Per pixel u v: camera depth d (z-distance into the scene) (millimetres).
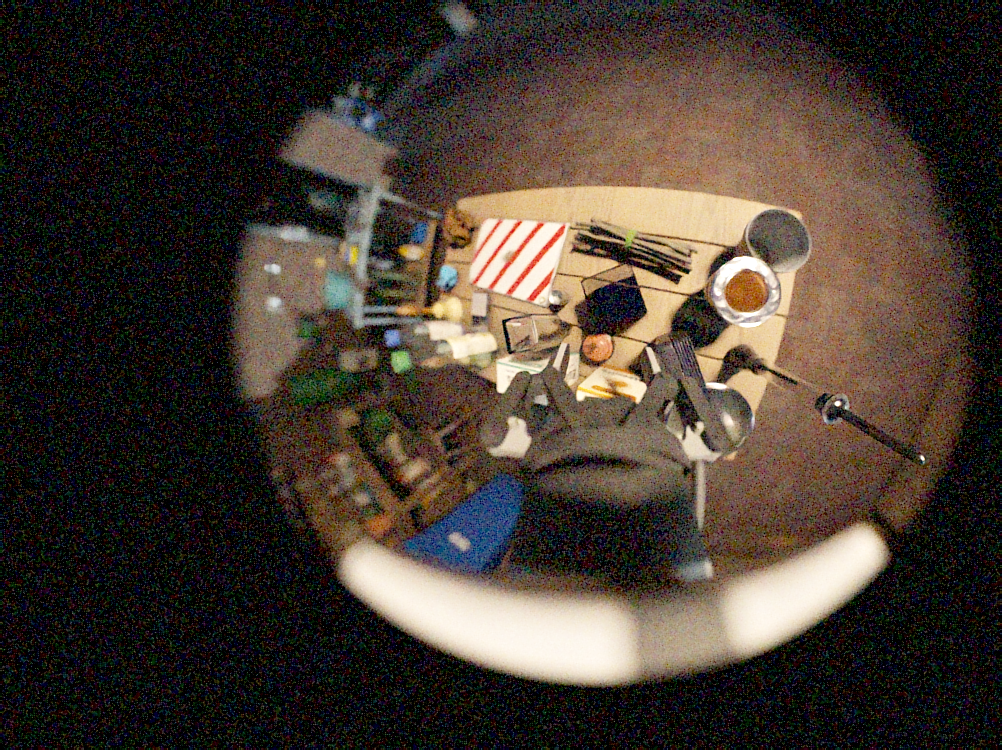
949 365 397
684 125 817
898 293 552
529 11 1050
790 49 510
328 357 1587
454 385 1429
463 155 1301
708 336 323
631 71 853
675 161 856
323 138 859
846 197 607
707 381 328
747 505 840
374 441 1334
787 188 707
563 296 351
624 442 65
